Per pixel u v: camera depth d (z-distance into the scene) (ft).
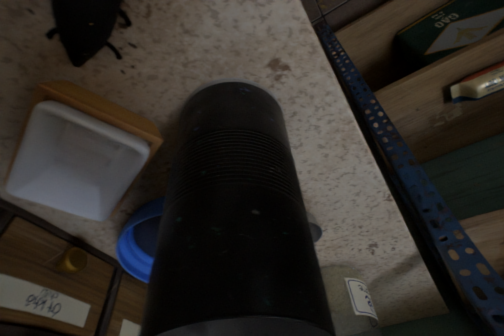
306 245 0.569
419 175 1.770
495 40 2.138
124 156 0.948
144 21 0.792
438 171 2.761
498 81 2.155
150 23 0.796
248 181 0.607
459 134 2.651
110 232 1.352
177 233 0.555
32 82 0.885
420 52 2.867
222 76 0.901
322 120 1.022
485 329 2.014
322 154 1.120
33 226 1.214
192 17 0.792
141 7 0.771
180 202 0.609
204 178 0.623
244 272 0.466
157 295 0.494
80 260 1.218
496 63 2.228
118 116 0.859
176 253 0.523
